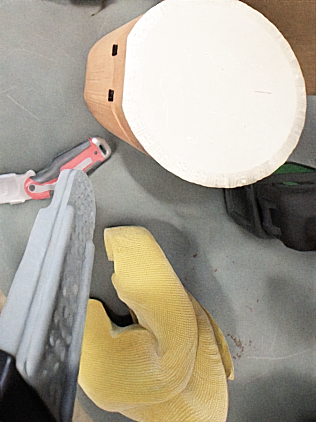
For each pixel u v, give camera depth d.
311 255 0.272
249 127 0.168
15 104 0.289
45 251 0.088
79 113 0.289
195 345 0.193
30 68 0.296
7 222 0.268
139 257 0.225
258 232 0.235
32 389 0.065
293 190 0.226
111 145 0.285
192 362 0.191
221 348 0.222
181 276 0.265
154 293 0.209
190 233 0.272
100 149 0.267
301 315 0.262
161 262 0.221
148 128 0.165
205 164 0.163
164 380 0.198
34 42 0.302
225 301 0.262
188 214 0.275
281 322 0.261
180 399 0.221
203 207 0.277
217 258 0.269
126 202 0.275
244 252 0.271
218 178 0.162
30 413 0.063
